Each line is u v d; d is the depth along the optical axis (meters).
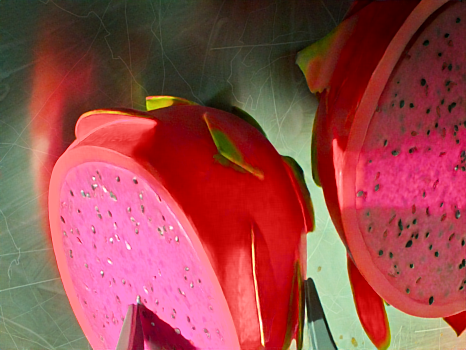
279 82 0.341
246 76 0.335
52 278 0.341
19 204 0.324
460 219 0.300
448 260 0.304
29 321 0.345
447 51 0.279
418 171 0.289
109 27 0.310
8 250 0.330
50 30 0.304
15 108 0.310
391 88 0.277
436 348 0.423
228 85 0.334
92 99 0.318
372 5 0.282
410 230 0.295
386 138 0.282
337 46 0.277
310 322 0.281
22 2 0.297
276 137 0.350
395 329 0.410
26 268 0.335
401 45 0.274
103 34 0.310
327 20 0.338
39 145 0.318
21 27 0.300
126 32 0.313
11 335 0.344
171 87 0.327
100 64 0.314
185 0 0.316
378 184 0.286
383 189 0.287
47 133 0.318
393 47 0.273
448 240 0.301
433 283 0.305
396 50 0.274
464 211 0.300
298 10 0.332
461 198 0.297
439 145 0.288
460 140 0.290
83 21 0.306
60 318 0.349
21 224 0.328
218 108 0.337
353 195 0.284
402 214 0.292
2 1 0.294
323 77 0.279
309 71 0.274
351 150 0.279
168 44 0.320
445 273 0.305
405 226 0.294
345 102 0.283
